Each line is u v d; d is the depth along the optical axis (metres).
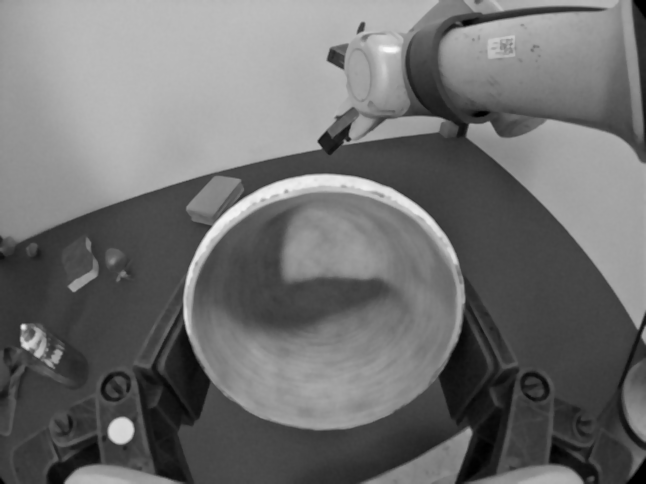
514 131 0.198
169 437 0.058
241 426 0.273
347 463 0.244
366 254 0.118
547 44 0.060
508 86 0.088
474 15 0.110
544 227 0.477
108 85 0.372
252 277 0.112
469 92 0.114
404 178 0.574
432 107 0.142
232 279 0.090
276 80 0.499
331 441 0.262
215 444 0.255
